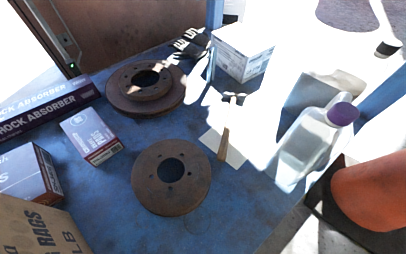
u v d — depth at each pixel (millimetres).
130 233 462
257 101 722
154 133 635
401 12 1616
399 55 1248
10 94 1028
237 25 797
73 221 473
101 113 685
